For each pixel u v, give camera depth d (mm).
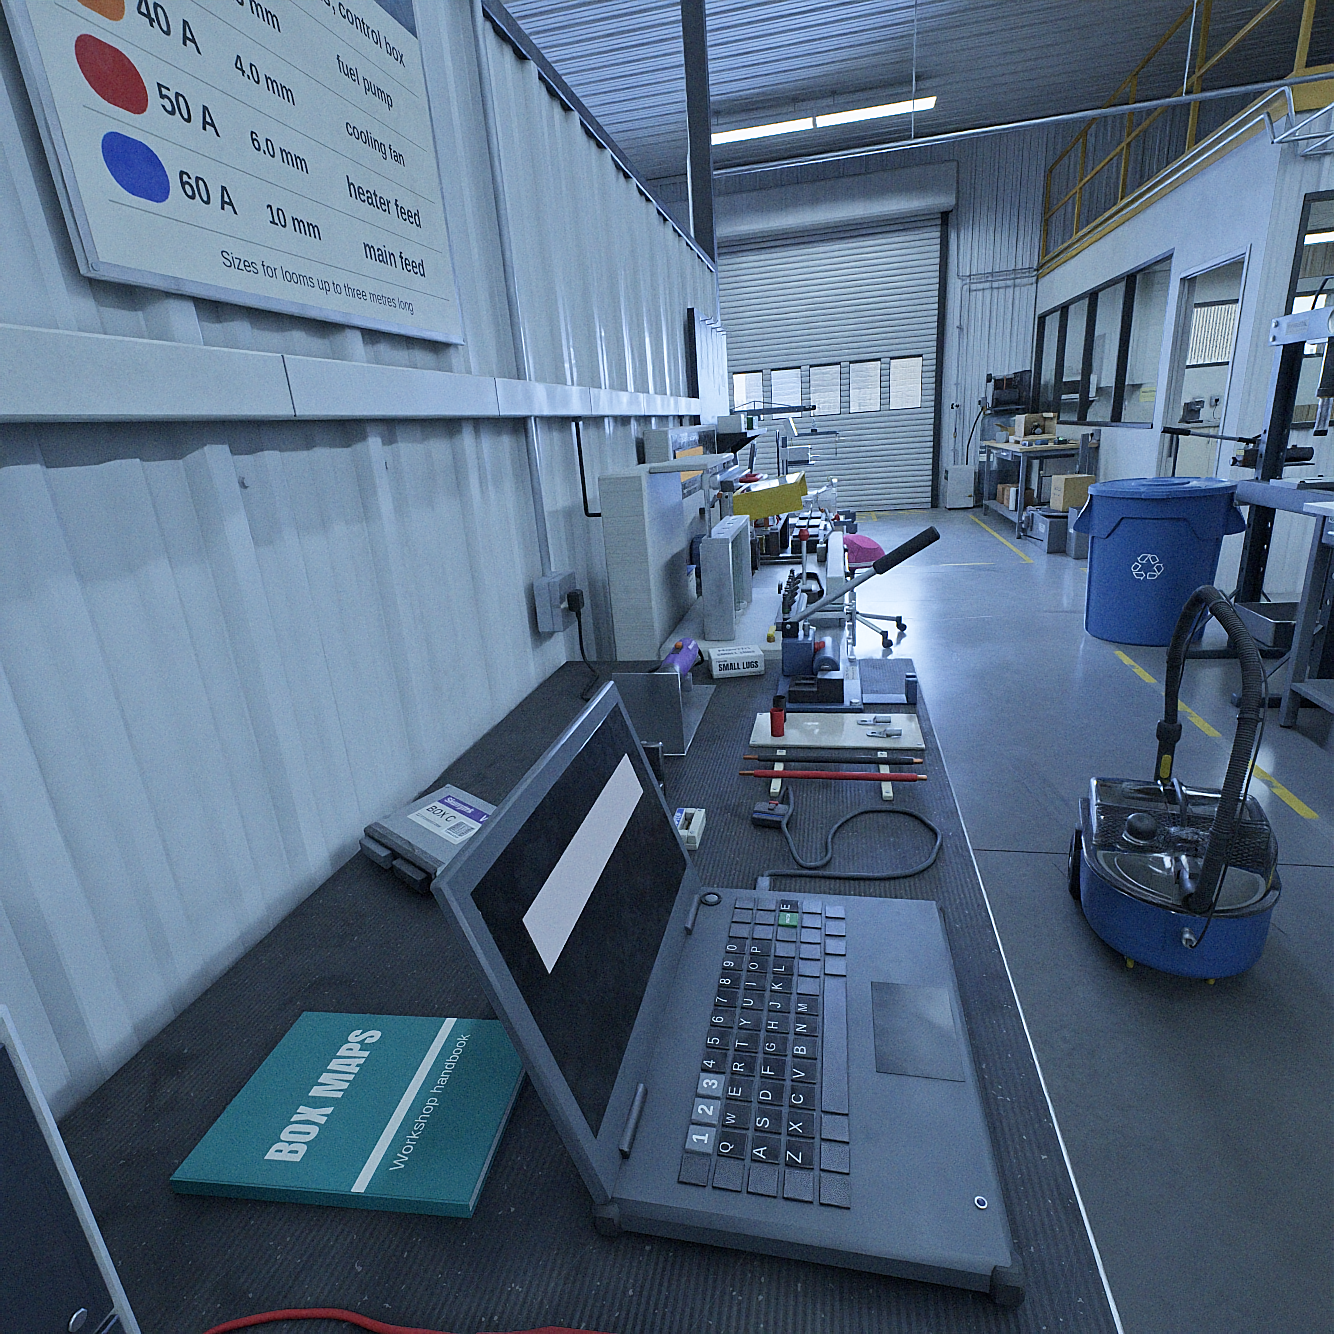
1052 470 8935
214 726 739
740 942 662
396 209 1003
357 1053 596
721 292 10320
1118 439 6843
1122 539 4124
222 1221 488
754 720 1226
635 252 2272
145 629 674
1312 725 3108
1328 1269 1224
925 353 10040
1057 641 4418
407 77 1032
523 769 1112
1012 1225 448
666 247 2724
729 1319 413
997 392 9571
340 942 753
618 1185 461
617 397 1890
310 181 840
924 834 861
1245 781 2714
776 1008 586
